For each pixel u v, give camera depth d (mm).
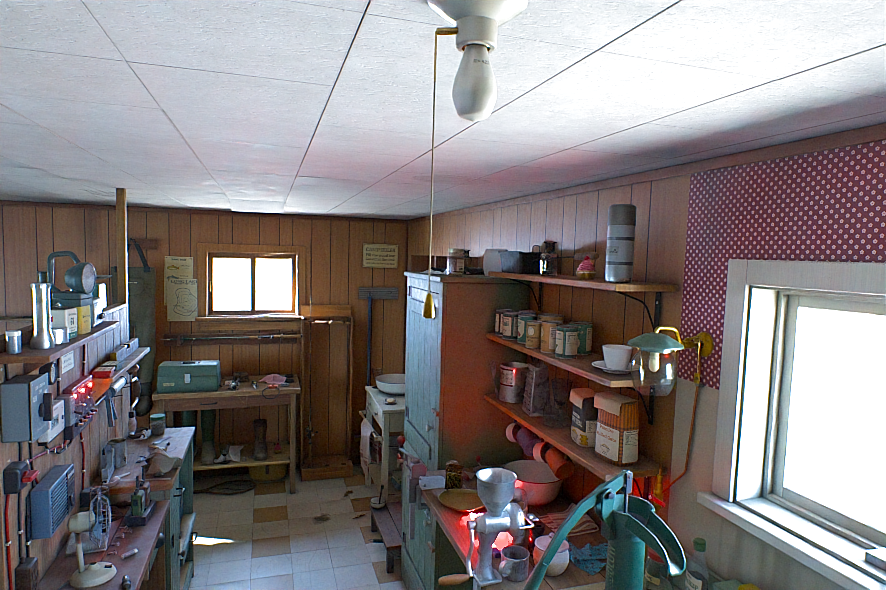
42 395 1582
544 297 2509
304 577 3214
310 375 4621
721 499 1506
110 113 1251
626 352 1737
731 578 1497
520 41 761
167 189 2898
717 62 817
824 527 1339
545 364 2498
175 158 1865
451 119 1214
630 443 1728
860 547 1251
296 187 2624
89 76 978
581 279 1860
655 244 1795
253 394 4132
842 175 1212
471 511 2154
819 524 1351
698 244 1617
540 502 2162
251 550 3484
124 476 2427
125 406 2921
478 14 609
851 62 798
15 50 855
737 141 1344
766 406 1486
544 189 2410
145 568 1873
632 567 1398
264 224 4545
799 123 1153
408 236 4901
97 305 2075
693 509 1632
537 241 2575
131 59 883
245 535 3664
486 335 2562
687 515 1655
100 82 1013
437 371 2579
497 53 808
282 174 2184
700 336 1529
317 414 4812
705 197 1591
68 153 1825
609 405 1750
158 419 2952
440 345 2536
